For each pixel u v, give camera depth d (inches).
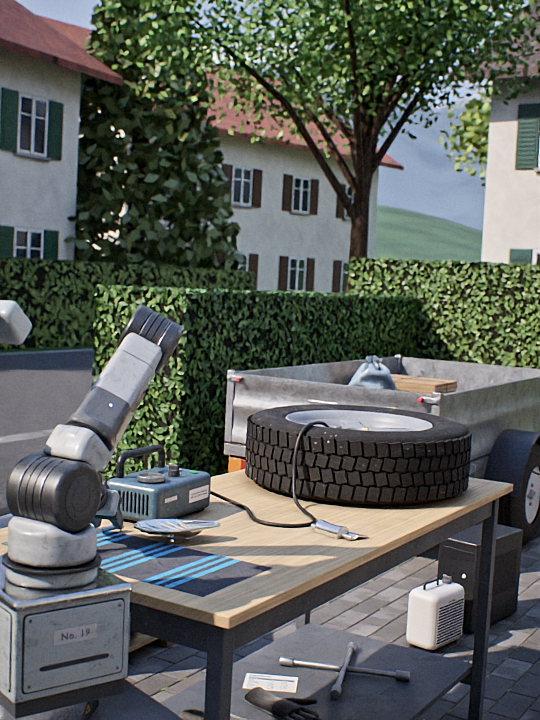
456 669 114.87
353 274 322.95
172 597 68.40
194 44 422.41
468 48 497.30
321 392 185.54
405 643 144.49
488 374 250.81
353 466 98.19
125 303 217.20
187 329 209.10
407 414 116.16
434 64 502.39
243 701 103.35
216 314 217.76
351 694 106.47
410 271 312.17
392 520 94.22
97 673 62.27
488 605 114.92
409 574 179.63
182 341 208.58
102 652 62.37
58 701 61.01
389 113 484.99
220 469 225.17
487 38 483.54
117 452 220.32
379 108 479.89
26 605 58.76
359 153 474.57
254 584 72.29
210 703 67.61
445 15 467.75
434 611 139.74
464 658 139.56
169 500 87.91
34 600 59.20
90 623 61.63
